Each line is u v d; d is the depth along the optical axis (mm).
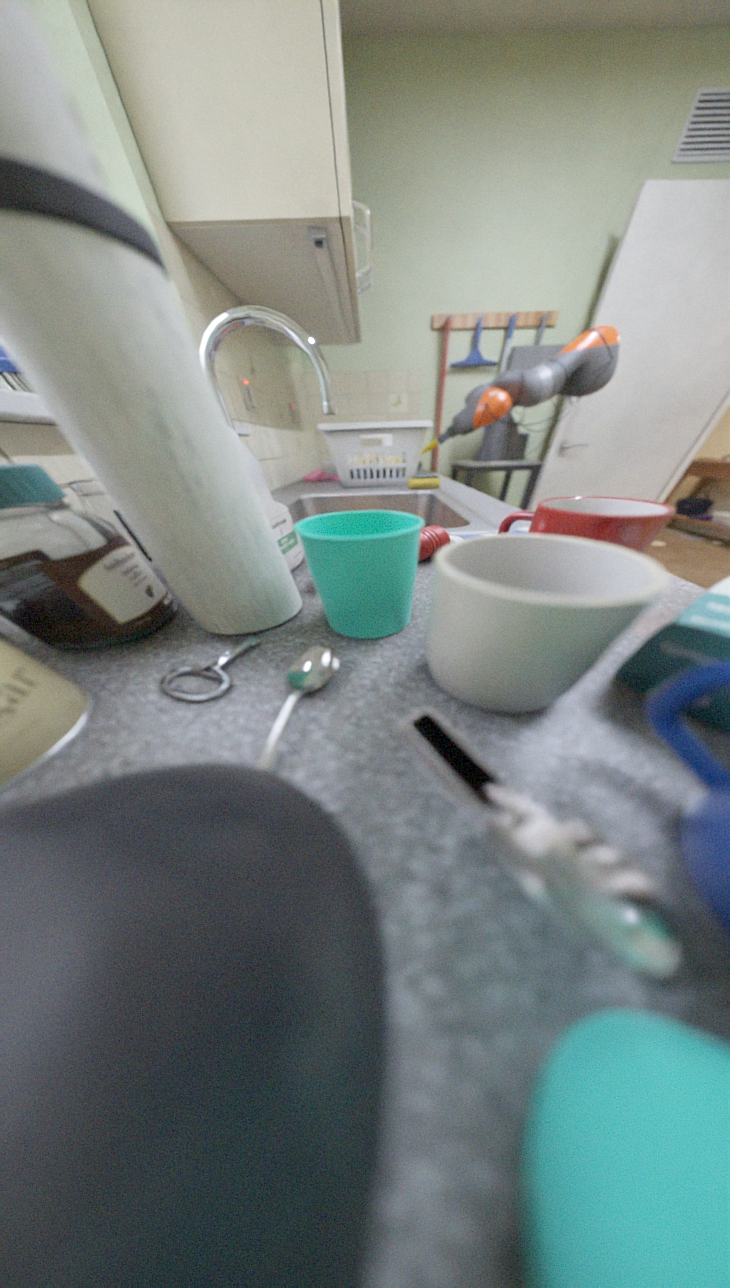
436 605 124
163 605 226
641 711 145
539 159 1072
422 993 73
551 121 1018
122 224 95
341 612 188
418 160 1066
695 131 1036
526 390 1028
